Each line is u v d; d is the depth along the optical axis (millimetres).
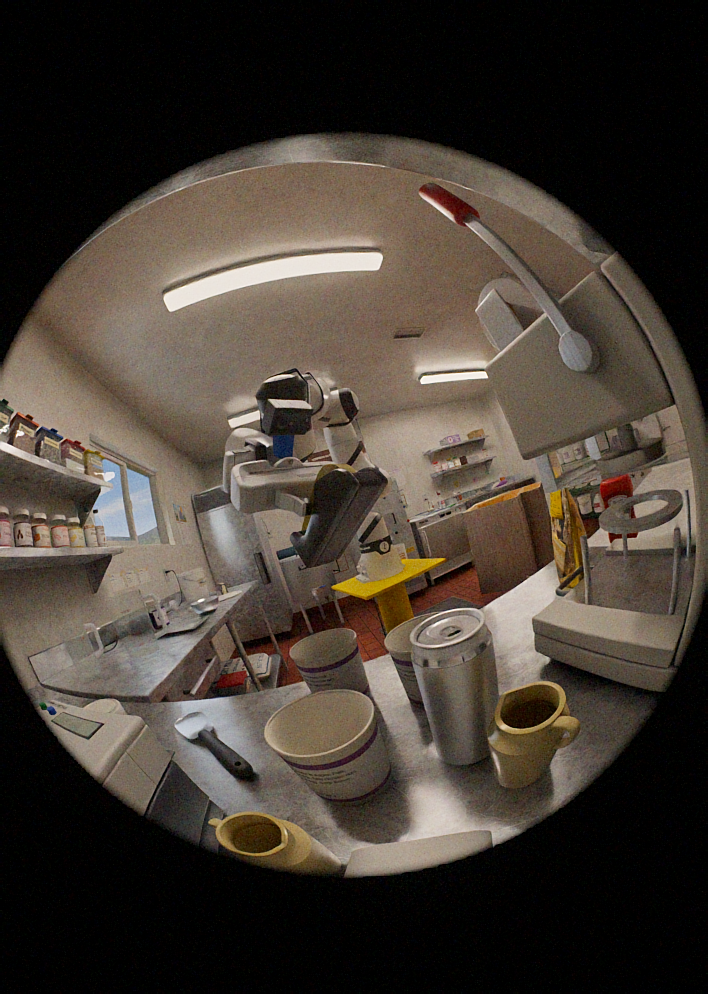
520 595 479
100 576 979
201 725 306
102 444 1393
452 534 3544
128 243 471
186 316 1229
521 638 336
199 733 262
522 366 200
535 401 202
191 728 294
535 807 56
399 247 1150
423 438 4552
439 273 1434
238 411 2816
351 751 148
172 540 2317
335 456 1009
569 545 382
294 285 1341
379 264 1213
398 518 3275
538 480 4078
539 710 137
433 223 927
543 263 1148
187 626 1023
